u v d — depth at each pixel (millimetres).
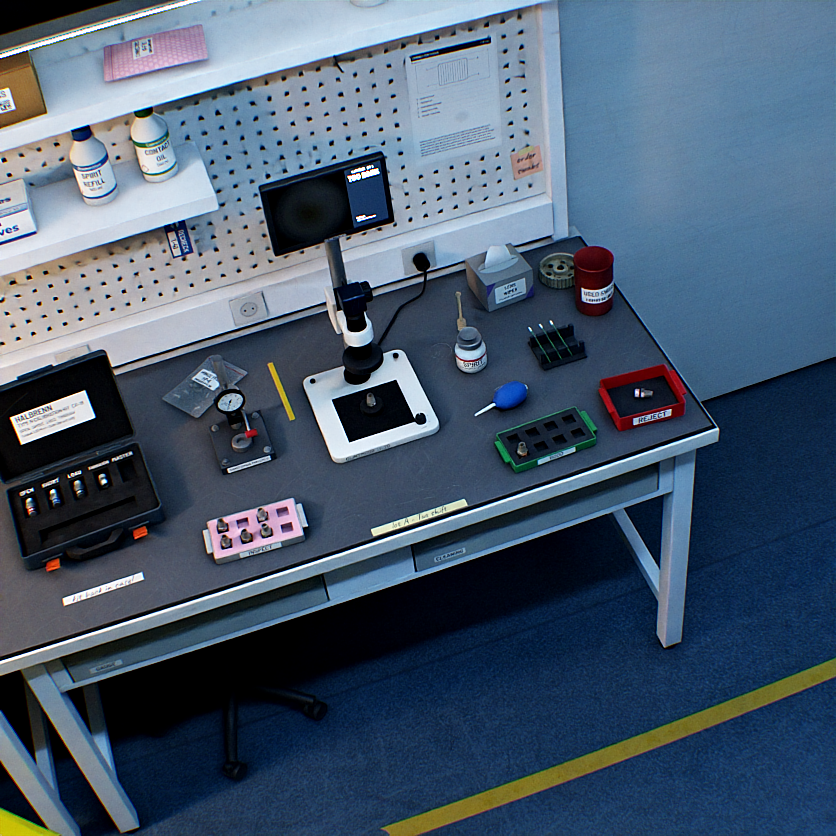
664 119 3146
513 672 3332
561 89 2895
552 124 2952
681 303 3599
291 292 3030
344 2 2520
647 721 3185
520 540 2813
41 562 2619
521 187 3089
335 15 2485
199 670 3439
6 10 872
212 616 2658
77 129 2489
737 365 3855
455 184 3021
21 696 3432
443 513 2622
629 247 3394
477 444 2744
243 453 2768
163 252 2940
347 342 2660
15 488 2744
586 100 3034
